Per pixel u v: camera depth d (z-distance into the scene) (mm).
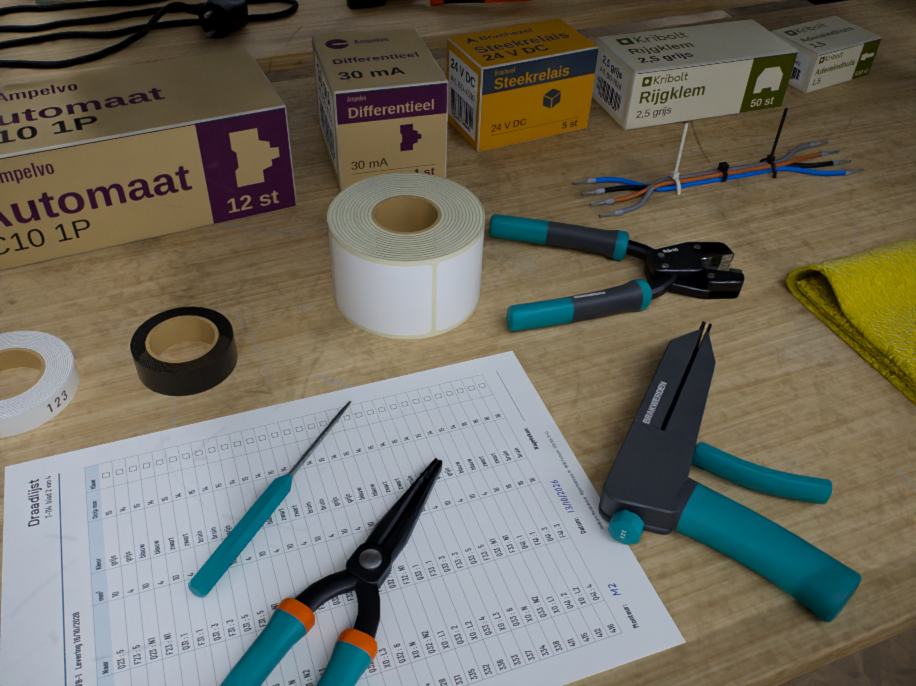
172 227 625
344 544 436
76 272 592
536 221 617
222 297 577
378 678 384
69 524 440
